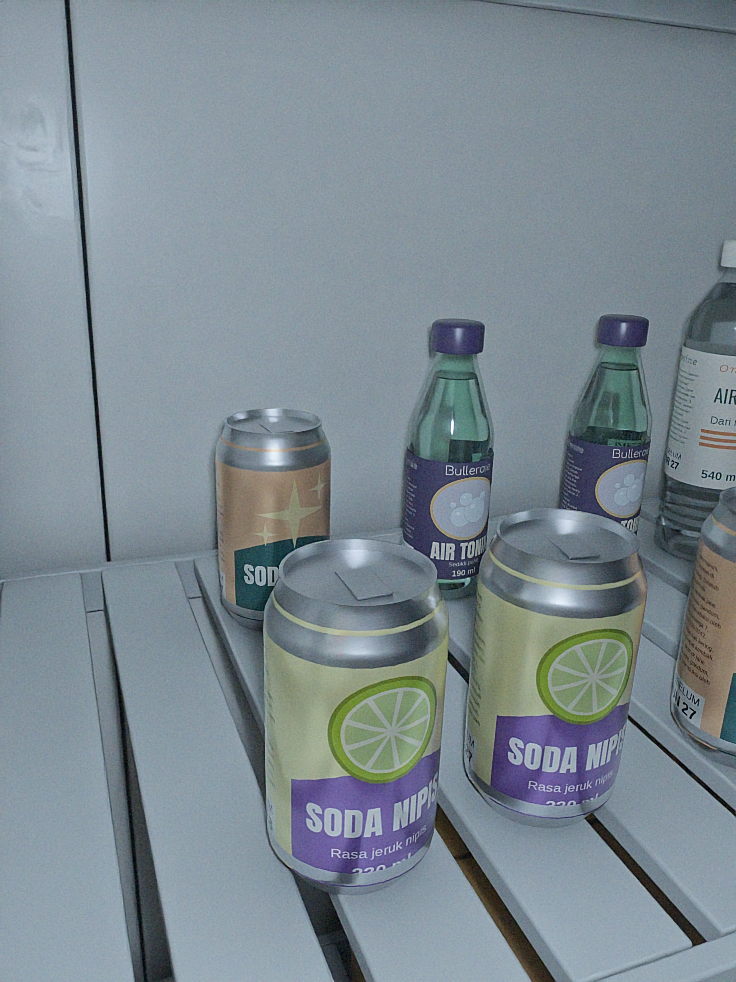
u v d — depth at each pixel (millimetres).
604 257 660
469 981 277
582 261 654
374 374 623
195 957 283
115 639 481
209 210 545
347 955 773
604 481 558
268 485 455
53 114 496
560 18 585
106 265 534
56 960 280
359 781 284
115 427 569
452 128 584
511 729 329
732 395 560
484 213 613
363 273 595
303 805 293
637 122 632
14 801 352
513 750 331
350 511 654
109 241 530
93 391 560
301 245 573
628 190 648
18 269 516
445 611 293
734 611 360
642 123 634
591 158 628
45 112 494
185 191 536
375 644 269
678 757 409
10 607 513
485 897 477
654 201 659
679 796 367
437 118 578
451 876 321
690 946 294
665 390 724
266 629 290
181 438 588
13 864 319
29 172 501
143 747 389
